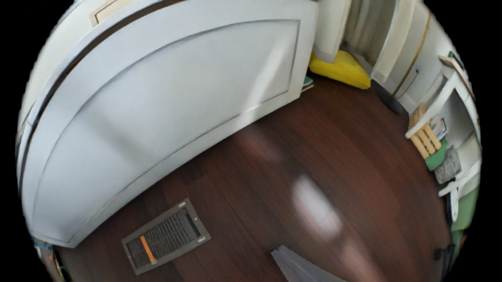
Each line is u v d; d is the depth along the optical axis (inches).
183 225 13.72
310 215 14.02
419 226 9.80
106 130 7.63
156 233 13.06
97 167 8.64
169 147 14.23
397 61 18.24
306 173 16.38
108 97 6.22
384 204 13.36
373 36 18.67
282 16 8.76
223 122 16.85
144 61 6.51
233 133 19.43
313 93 23.44
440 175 11.16
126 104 7.75
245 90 14.97
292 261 7.33
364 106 22.31
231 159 17.59
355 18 19.25
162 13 4.44
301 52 14.11
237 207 14.85
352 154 17.30
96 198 10.24
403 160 16.19
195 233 13.34
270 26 9.60
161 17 4.64
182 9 4.95
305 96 22.96
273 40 11.19
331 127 19.60
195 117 13.65
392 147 17.59
